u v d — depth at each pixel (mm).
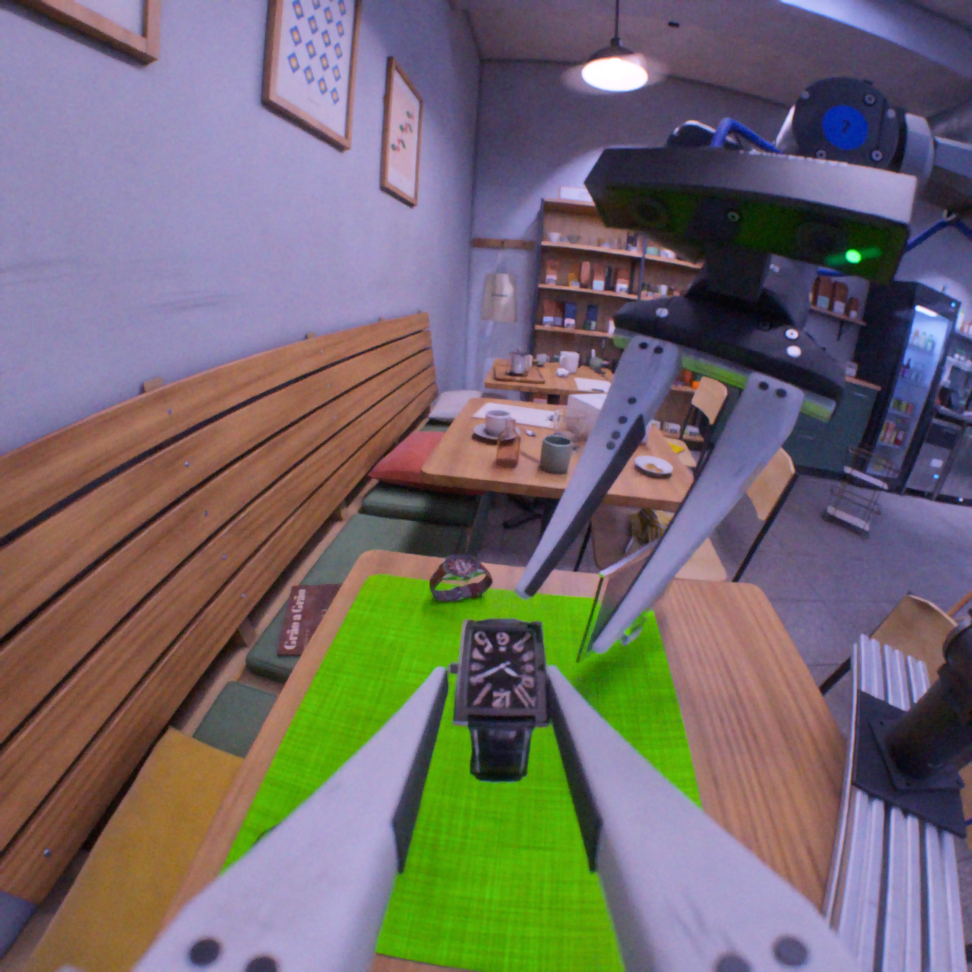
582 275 2700
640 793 62
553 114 2379
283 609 817
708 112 2153
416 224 1680
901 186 68
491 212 2831
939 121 1039
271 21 465
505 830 248
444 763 300
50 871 224
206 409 624
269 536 832
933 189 109
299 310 933
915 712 217
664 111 2223
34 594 305
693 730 326
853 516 2150
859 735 255
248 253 689
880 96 92
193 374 619
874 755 233
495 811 263
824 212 84
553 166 2591
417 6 1027
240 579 708
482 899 199
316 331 1039
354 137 955
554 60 2138
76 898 206
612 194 136
